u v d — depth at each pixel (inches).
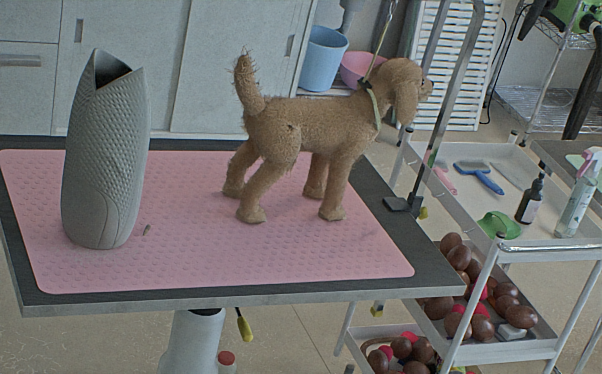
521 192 95.51
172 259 75.50
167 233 78.03
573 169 98.37
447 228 147.22
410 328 112.07
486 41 169.39
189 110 141.92
